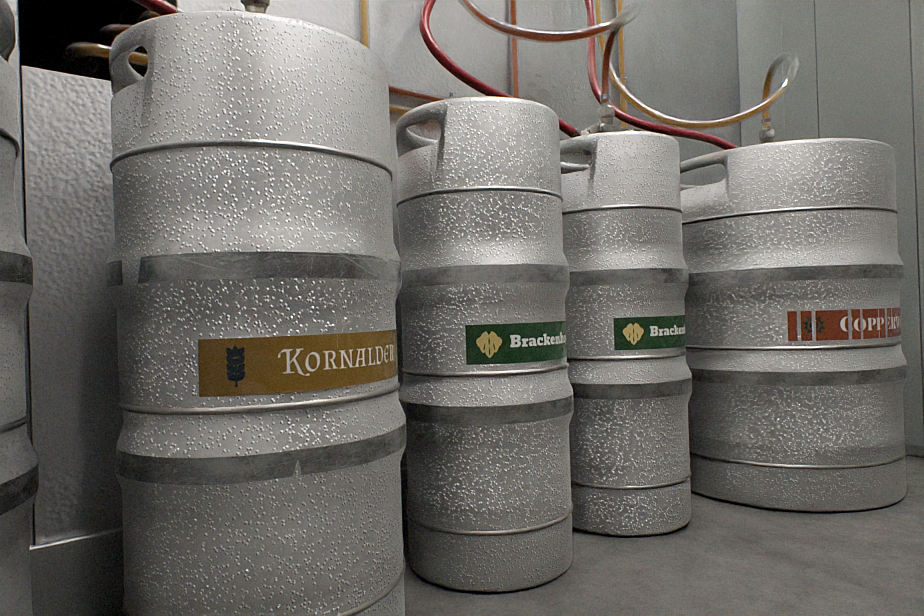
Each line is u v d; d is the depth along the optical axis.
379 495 0.595
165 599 0.530
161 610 0.530
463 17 1.071
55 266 0.704
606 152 0.925
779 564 0.811
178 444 0.519
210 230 0.520
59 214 0.707
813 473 1.000
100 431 0.727
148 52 0.532
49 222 0.701
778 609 0.692
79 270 0.718
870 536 0.897
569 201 0.953
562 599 0.733
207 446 0.515
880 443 1.012
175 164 0.524
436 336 0.769
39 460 0.690
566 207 0.957
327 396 0.551
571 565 0.829
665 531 0.928
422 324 0.783
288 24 0.538
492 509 0.750
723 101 1.579
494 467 0.750
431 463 0.776
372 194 0.601
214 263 0.513
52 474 0.698
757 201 1.026
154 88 0.530
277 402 0.529
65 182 0.711
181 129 0.523
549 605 0.719
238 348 0.521
